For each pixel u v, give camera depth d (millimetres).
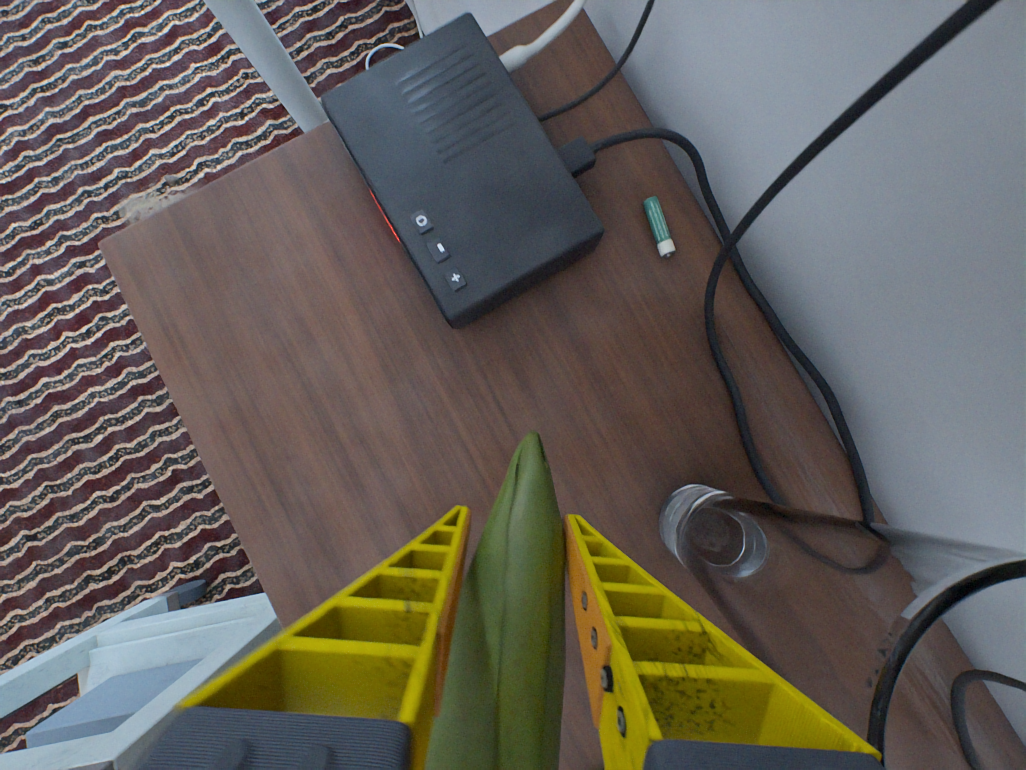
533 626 95
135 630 577
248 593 782
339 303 278
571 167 254
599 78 283
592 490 267
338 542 269
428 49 249
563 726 259
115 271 283
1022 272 159
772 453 265
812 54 190
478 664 92
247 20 384
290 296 279
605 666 69
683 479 266
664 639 74
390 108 247
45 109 848
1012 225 155
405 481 270
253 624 494
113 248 284
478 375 273
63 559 794
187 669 535
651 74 293
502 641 94
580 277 275
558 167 243
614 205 277
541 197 242
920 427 234
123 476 800
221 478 273
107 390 811
